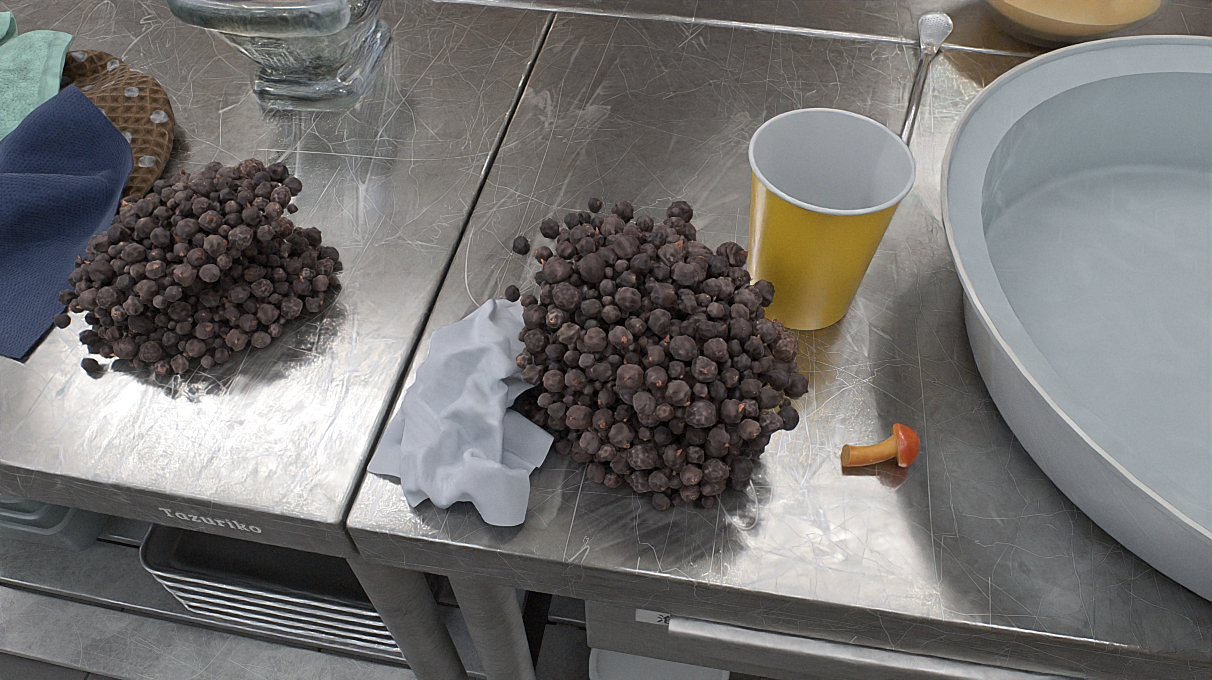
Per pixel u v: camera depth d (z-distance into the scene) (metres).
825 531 0.365
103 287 0.400
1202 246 0.475
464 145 0.539
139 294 0.397
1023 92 0.458
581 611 0.950
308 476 0.382
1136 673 0.346
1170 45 0.486
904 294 0.455
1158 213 0.493
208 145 0.539
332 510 0.371
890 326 0.441
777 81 0.586
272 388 0.414
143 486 0.378
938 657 0.374
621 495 0.376
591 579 0.364
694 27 0.632
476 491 0.352
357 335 0.436
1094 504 0.352
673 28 0.631
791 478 0.382
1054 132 0.482
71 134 0.487
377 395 0.411
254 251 0.442
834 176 0.434
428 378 0.389
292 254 0.465
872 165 0.415
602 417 0.344
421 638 0.584
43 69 0.519
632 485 0.369
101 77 0.560
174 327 0.421
